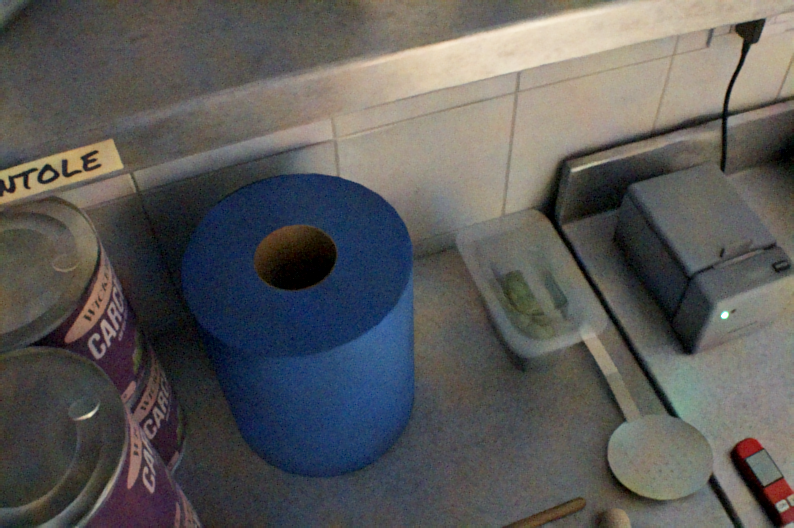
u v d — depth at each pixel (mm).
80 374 541
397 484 801
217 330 634
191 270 672
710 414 838
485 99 837
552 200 1013
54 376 540
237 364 647
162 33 350
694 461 788
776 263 834
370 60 336
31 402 528
